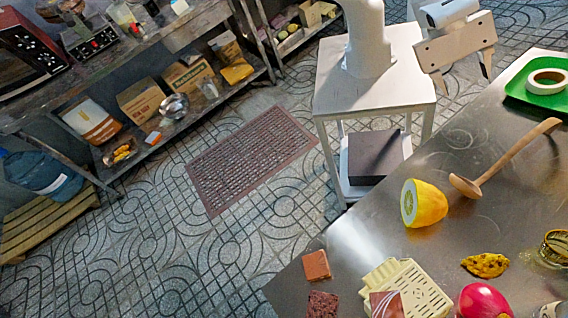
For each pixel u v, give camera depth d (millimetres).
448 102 1802
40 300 1808
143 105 2142
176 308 1538
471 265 577
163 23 1646
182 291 1583
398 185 734
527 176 660
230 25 2477
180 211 1898
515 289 553
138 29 1596
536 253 576
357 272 645
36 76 1577
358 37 901
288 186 1775
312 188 1720
